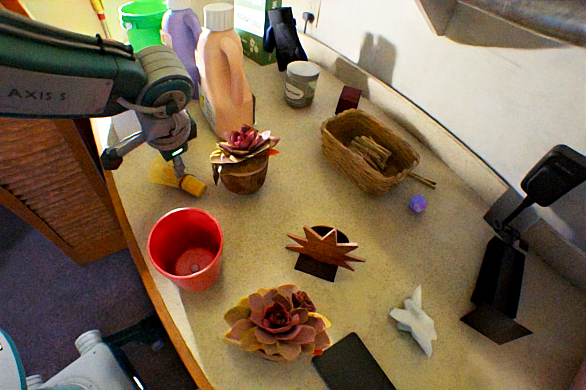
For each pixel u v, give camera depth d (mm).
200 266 439
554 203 501
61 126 738
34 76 171
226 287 433
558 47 402
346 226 526
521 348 403
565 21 195
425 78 655
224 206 523
